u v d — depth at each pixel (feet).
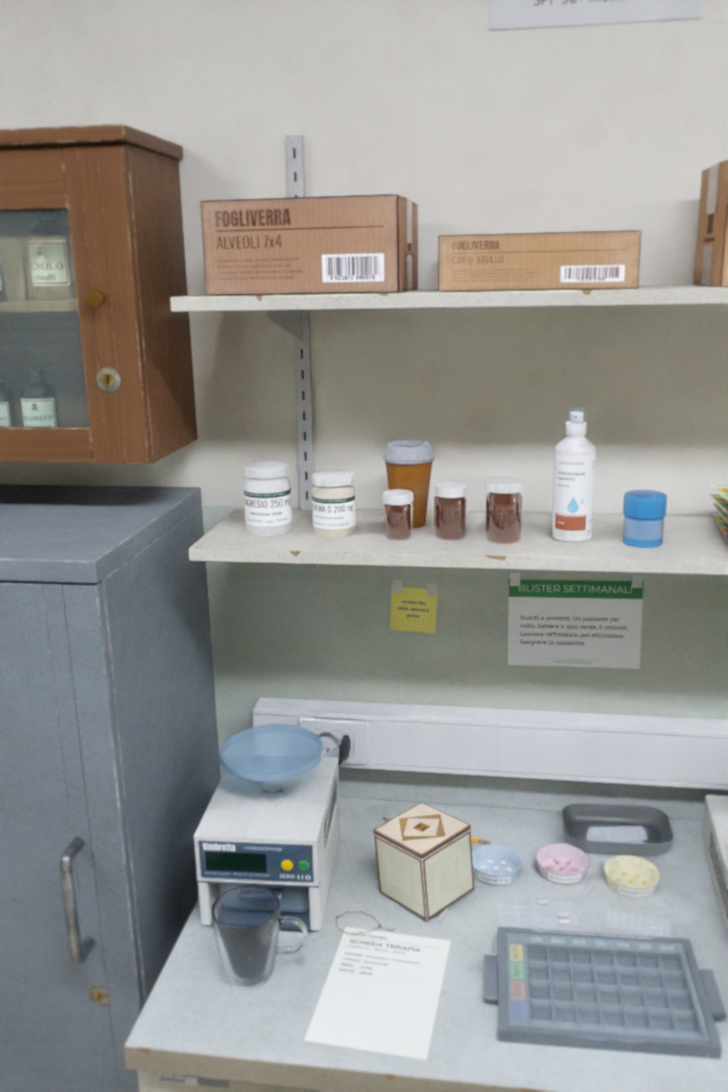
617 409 4.718
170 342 4.643
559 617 5.053
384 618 5.211
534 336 4.681
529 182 4.491
